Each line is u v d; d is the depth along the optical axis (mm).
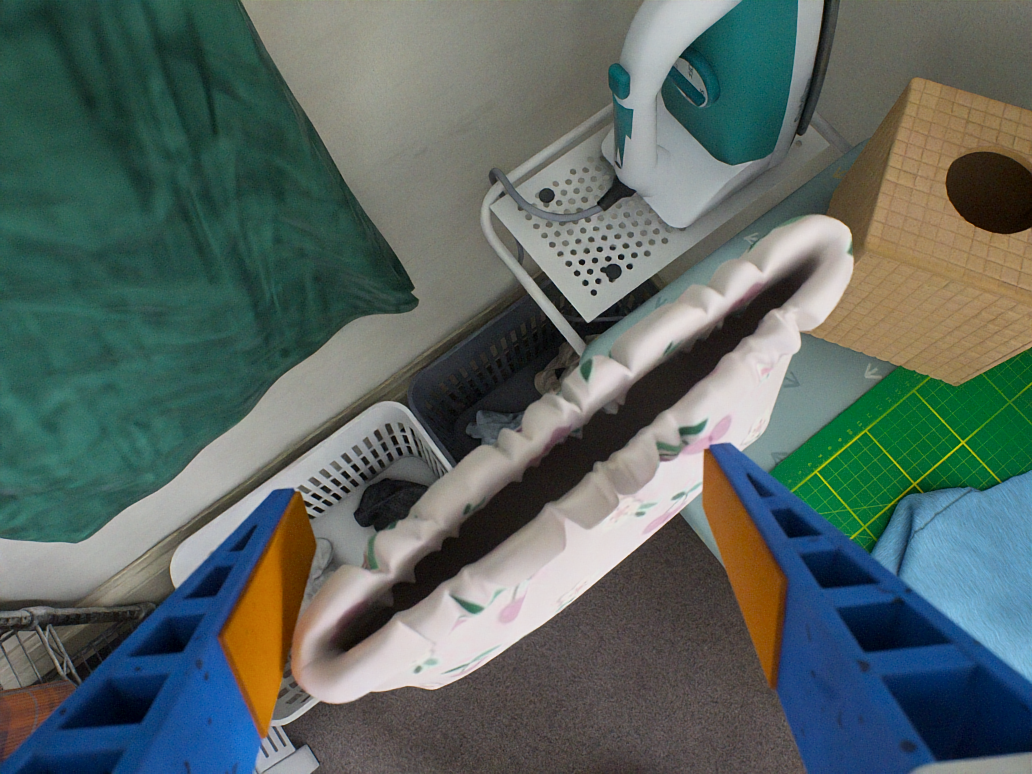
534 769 1245
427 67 657
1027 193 490
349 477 1395
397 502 1286
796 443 521
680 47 413
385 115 674
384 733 1268
